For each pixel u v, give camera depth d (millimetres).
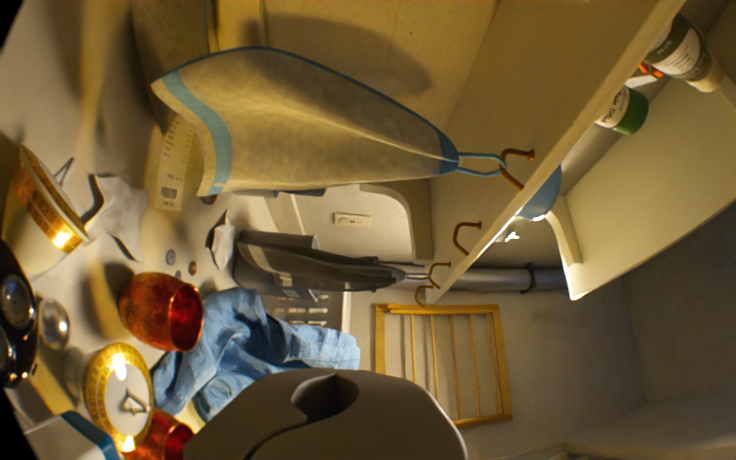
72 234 74
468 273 1205
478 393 1021
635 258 566
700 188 415
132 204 197
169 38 175
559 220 789
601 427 1033
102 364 87
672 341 1150
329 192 752
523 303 1333
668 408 933
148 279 193
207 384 302
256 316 444
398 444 51
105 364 91
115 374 97
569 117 216
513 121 312
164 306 189
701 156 411
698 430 543
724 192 363
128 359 121
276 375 84
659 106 506
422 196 697
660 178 512
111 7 85
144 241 232
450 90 513
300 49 399
